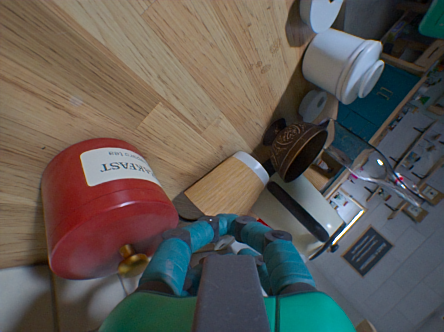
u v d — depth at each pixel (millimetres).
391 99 1930
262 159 441
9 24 102
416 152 2166
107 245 145
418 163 2122
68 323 203
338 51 254
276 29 230
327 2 218
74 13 115
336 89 277
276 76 290
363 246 2096
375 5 1992
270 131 367
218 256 53
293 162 408
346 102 292
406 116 2339
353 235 2193
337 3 230
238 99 273
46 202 143
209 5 165
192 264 505
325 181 535
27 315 186
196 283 129
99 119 172
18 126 133
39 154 154
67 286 231
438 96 2237
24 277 206
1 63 109
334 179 1966
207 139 287
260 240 124
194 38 179
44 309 198
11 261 200
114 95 167
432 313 1683
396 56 2438
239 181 294
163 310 55
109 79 156
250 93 280
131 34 144
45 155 158
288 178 383
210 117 262
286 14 223
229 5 176
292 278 78
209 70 214
